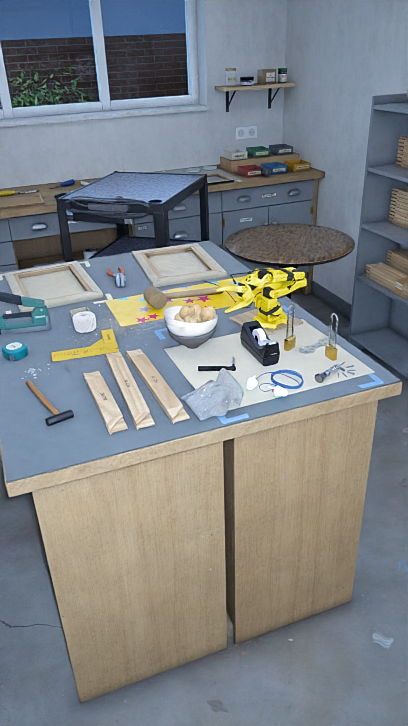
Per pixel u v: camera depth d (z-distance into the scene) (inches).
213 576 67.84
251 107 165.59
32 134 148.46
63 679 72.21
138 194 114.84
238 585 70.24
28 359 69.94
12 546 91.49
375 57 128.51
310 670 72.12
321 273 168.19
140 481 57.45
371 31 127.99
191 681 71.42
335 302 163.43
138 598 64.92
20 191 144.75
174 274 92.69
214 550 65.88
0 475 106.54
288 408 58.98
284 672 72.01
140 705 69.08
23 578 85.97
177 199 113.56
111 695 70.25
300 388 62.09
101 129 153.85
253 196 152.98
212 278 90.75
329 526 71.45
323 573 75.40
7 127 145.72
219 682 71.19
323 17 142.83
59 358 69.20
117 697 70.01
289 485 65.52
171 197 110.96
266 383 62.92
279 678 71.36
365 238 129.05
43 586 84.59
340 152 147.69
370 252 131.27
